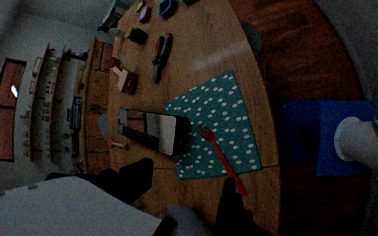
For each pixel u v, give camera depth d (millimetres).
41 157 1201
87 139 1429
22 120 1045
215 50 341
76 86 1865
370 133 87
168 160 412
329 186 579
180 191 372
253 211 238
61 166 1428
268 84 1014
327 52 663
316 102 740
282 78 938
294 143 832
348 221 326
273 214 208
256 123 265
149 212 458
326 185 599
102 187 61
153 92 486
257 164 253
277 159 229
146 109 504
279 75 954
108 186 64
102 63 1784
